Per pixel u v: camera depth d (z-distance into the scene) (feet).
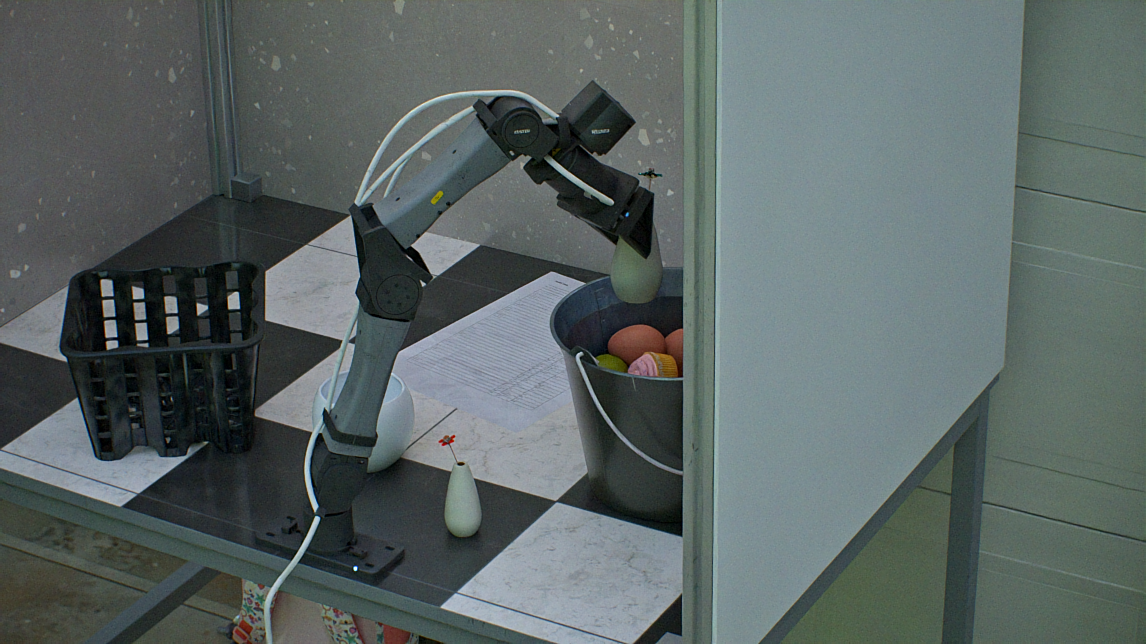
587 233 13.410
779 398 10.061
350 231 13.973
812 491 10.581
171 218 14.156
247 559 11.171
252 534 11.231
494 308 13.123
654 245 11.027
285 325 12.999
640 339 11.512
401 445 11.631
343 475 10.845
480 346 12.759
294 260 13.666
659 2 12.628
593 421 11.151
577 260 13.512
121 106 13.554
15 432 12.064
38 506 11.794
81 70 13.196
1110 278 12.390
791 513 10.429
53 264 13.334
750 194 9.415
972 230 11.646
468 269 13.530
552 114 10.460
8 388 12.453
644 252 10.982
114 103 13.496
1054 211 12.408
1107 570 13.056
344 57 13.747
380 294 10.532
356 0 13.555
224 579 16.089
